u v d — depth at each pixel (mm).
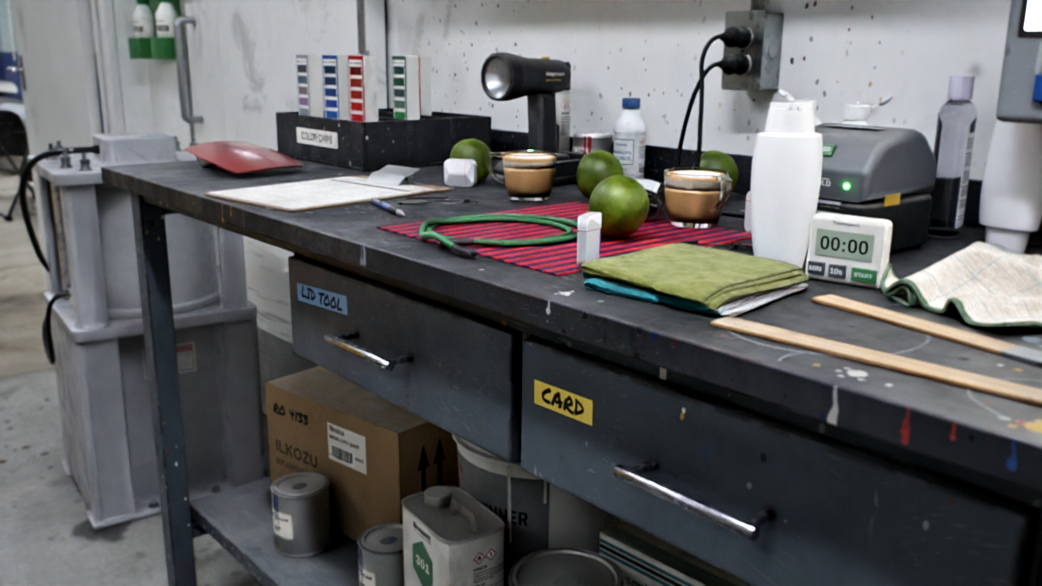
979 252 837
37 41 3857
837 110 1364
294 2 2385
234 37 2677
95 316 2150
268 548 1778
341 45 2247
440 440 1750
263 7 2516
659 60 1599
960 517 619
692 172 1213
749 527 705
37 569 2069
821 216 910
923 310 820
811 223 917
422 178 1636
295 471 1897
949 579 632
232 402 2378
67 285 2376
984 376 641
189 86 2971
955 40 1222
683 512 809
